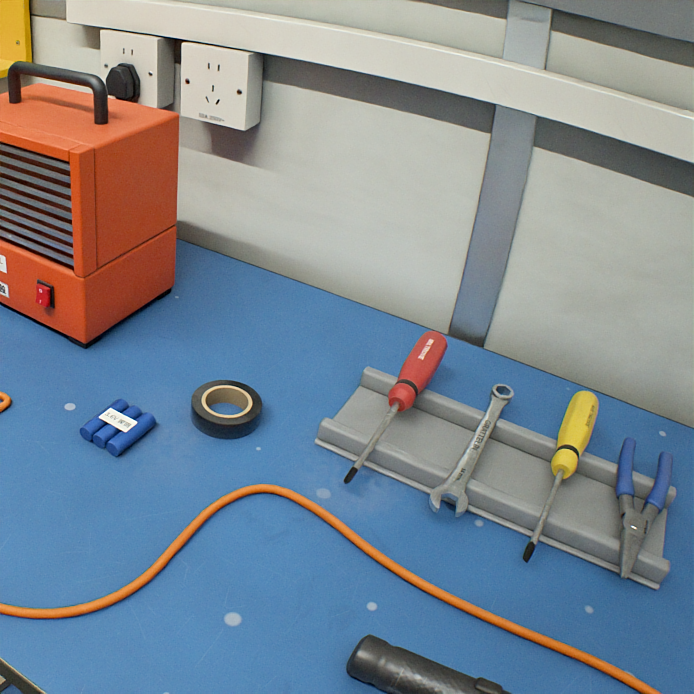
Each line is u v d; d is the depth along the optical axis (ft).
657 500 1.464
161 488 1.824
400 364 2.253
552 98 1.827
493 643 1.305
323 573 1.549
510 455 1.818
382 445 1.825
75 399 2.152
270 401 2.121
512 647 1.286
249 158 2.759
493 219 2.175
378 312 2.532
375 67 2.184
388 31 2.196
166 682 1.318
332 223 2.620
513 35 1.907
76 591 1.538
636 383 1.984
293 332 2.438
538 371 2.167
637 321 1.927
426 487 1.748
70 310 2.331
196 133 2.880
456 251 2.321
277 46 2.391
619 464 1.613
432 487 1.738
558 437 1.720
